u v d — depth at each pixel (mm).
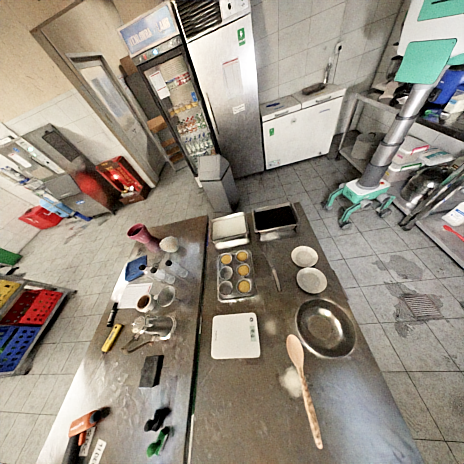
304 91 2057
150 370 621
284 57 2025
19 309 1949
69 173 2649
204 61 1544
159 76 1710
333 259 1518
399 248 1415
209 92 1738
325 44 1949
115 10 3351
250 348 599
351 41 1939
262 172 2719
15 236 3526
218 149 2458
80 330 1828
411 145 1463
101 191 3136
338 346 524
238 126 2029
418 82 835
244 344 613
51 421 1351
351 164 2256
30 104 2305
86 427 552
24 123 2492
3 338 1585
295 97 2133
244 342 617
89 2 2704
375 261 1405
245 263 794
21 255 3409
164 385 594
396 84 1426
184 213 2669
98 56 2753
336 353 497
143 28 1436
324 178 2236
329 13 1762
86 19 2578
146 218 2908
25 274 2898
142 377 614
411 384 945
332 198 1711
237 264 854
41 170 2560
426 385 928
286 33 1866
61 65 2059
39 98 2255
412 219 1540
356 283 1343
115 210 3463
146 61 1608
